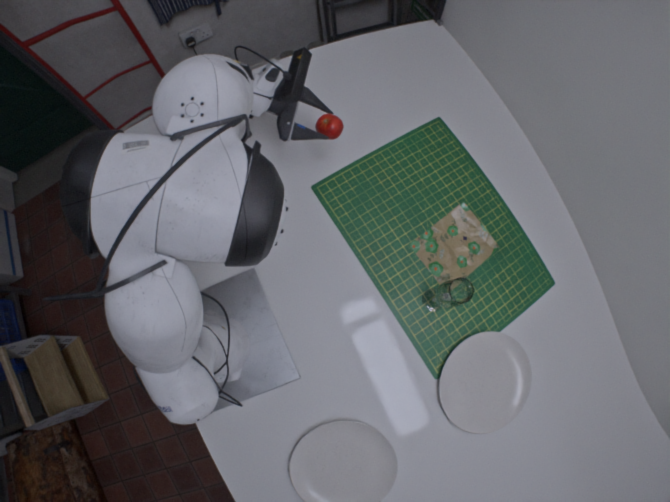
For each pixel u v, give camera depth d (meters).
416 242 0.917
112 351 1.589
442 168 0.959
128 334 0.282
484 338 0.854
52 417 1.168
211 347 0.610
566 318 0.876
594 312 0.877
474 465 0.804
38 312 1.626
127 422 1.518
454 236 0.920
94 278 1.663
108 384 1.555
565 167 0.870
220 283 0.892
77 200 0.245
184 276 0.312
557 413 0.823
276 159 0.971
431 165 0.961
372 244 0.919
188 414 0.476
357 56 1.043
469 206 0.937
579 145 0.775
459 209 0.934
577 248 0.915
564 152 0.847
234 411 0.843
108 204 0.252
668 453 0.790
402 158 0.965
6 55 1.238
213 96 0.291
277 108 0.714
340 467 0.804
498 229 0.924
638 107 0.570
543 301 0.887
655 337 0.728
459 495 0.788
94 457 1.474
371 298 0.896
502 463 0.802
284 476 0.808
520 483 0.787
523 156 0.972
